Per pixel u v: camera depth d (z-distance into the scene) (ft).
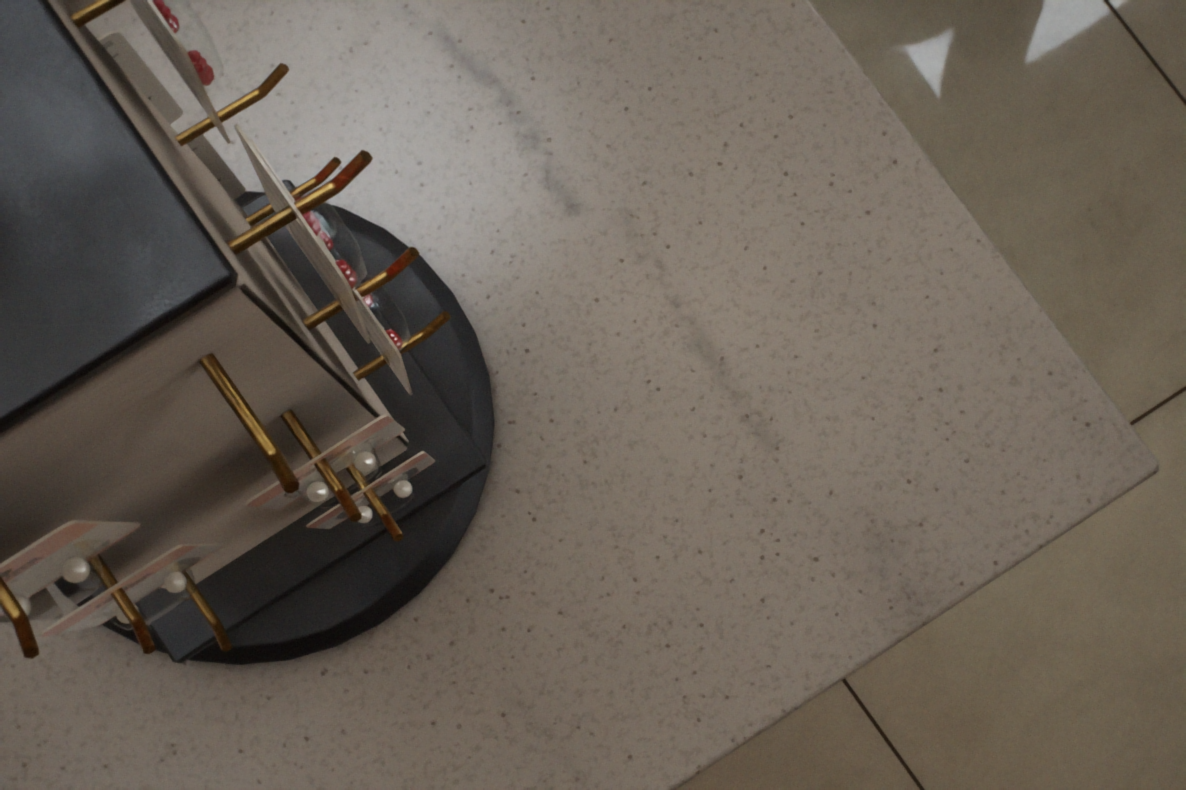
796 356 2.639
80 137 1.314
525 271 2.661
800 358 2.639
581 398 2.635
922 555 2.599
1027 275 5.712
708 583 2.598
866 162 2.675
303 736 2.577
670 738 2.570
